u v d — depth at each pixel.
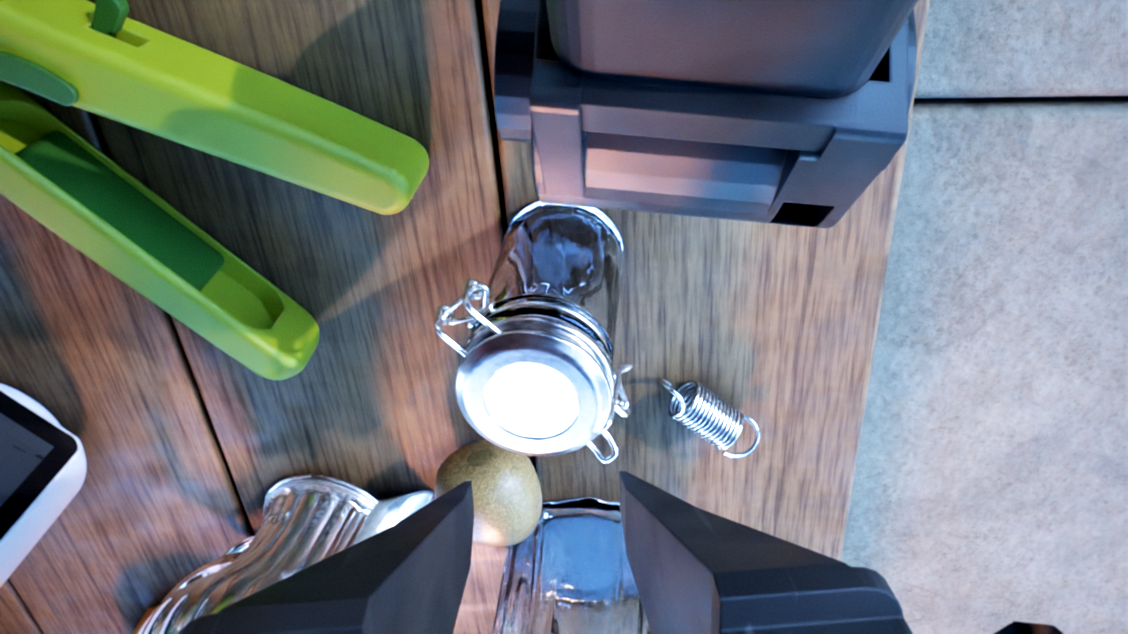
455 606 0.178
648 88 0.131
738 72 0.126
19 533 0.358
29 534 0.366
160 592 0.469
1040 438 0.580
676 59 0.123
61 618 0.487
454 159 0.318
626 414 0.280
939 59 0.446
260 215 0.336
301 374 0.378
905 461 0.598
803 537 0.416
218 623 0.122
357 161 0.284
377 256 0.343
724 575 0.130
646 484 0.189
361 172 0.285
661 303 0.347
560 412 0.257
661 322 0.352
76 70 0.271
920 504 0.620
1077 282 0.513
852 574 0.130
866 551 0.650
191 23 0.296
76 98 0.274
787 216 0.185
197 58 0.289
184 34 0.298
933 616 0.686
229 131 0.279
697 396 0.353
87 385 0.390
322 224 0.336
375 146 0.293
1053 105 0.462
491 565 0.440
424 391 0.379
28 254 0.352
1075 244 0.500
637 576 0.184
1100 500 0.607
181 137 0.282
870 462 0.601
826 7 0.108
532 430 0.262
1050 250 0.503
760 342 0.355
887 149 0.134
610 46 0.122
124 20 0.280
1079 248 0.501
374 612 0.129
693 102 0.131
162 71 0.274
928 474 0.604
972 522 0.627
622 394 0.283
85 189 0.309
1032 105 0.462
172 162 0.325
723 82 0.129
